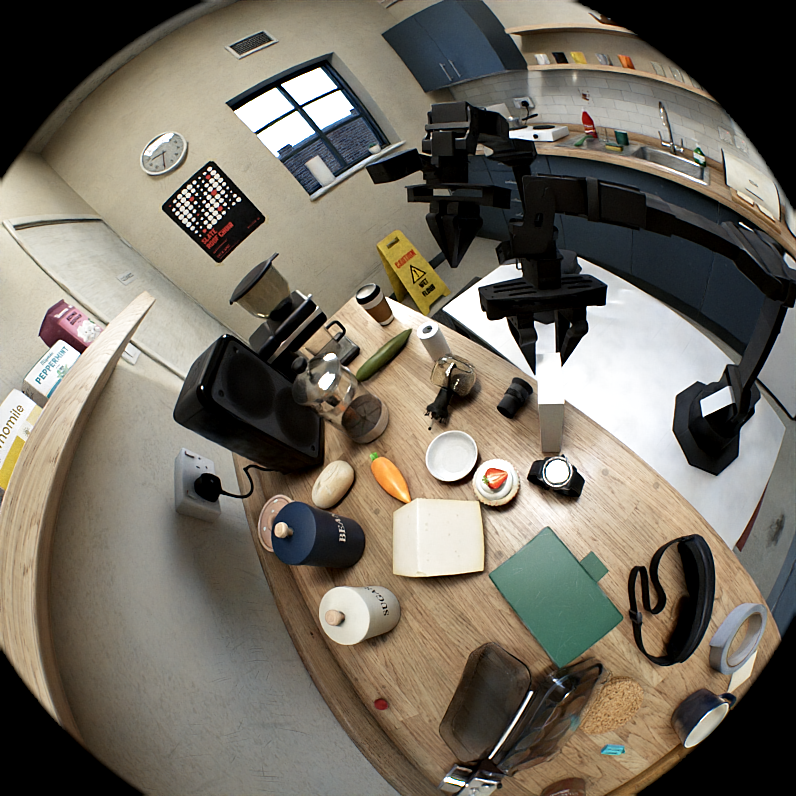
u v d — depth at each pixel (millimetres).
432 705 268
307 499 577
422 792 135
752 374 157
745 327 525
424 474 476
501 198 226
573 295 230
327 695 290
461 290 1971
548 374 286
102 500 262
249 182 1193
